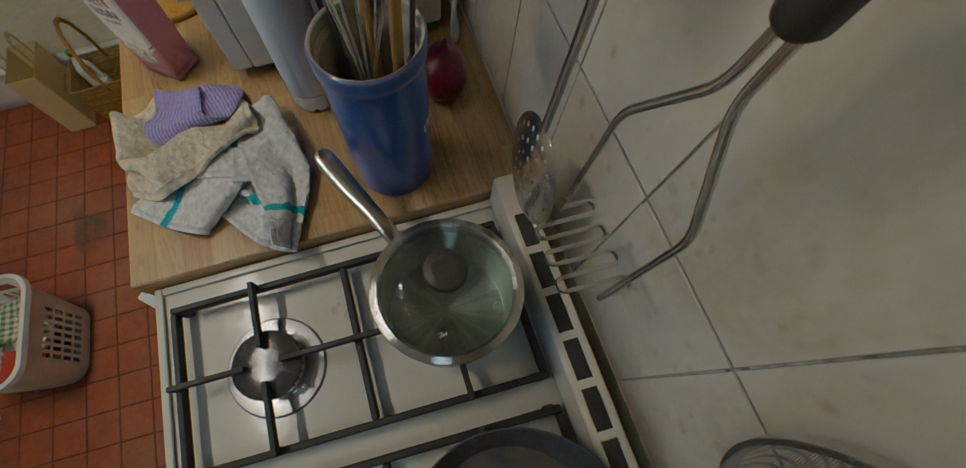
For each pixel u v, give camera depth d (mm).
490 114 455
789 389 181
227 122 442
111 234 1490
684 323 242
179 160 408
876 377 143
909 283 126
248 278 434
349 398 391
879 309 136
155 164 401
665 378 280
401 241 304
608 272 319
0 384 1182
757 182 168
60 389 1324
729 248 192
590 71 266
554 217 398
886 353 138
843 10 81
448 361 276
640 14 207
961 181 108
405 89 293
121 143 414
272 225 383
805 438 140
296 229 411
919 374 130
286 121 434
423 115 340
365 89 277
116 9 399
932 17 105
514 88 408
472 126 452
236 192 415
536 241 376
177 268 418
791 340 173
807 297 160
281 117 427
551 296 359
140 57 476
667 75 200
